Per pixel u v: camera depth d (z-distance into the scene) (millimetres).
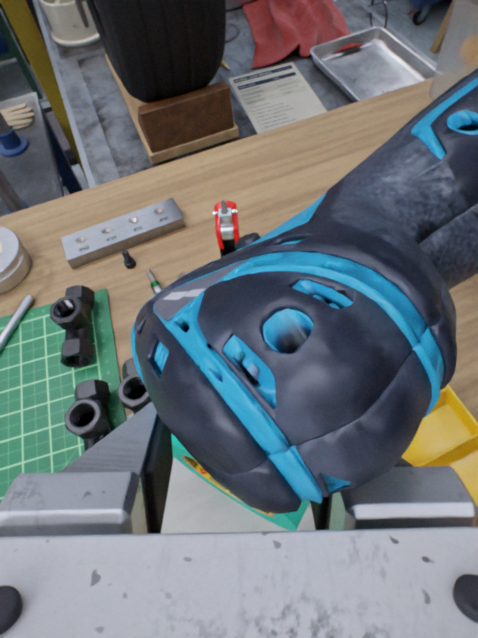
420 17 2347
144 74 594
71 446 408
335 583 63
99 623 58
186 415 71
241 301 73
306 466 66
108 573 64
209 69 630
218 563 65
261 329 67
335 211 98
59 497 80
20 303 502
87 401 380
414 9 2325
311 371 61
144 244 535
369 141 602
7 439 416
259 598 61
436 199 108
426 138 112
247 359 68
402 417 65
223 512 372
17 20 1273
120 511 78
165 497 111
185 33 550
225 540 69
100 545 68
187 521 370
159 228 530
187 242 532
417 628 57
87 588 62
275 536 69
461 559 66
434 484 84
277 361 63
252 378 69
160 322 98
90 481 84
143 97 666
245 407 65
